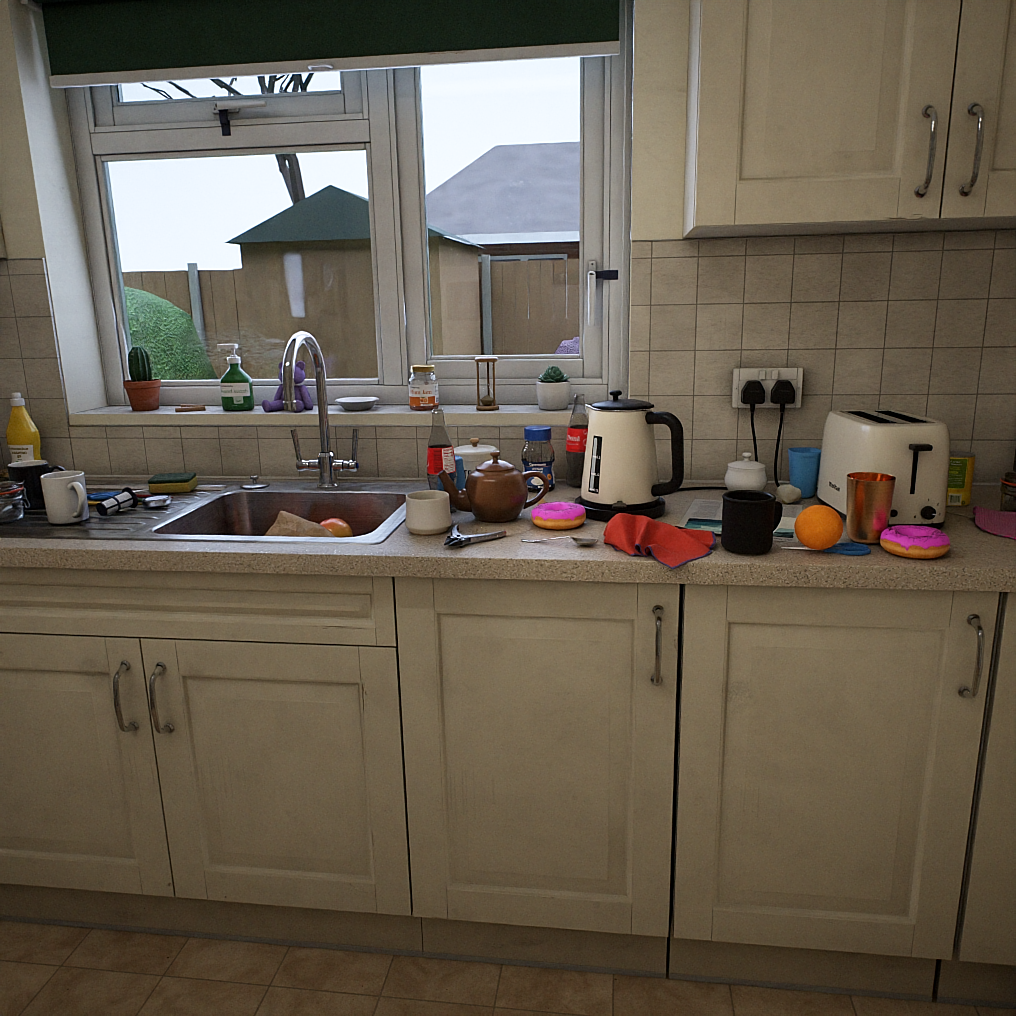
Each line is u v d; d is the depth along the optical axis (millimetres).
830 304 1814
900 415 1621
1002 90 1412
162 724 1630
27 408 2130
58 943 1819
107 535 1591
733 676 1456
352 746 1591
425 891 1643
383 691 1547
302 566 1463
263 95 2051
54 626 1609
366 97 2004
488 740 1544
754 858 1531
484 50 1850
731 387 1885
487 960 1740
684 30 1731
